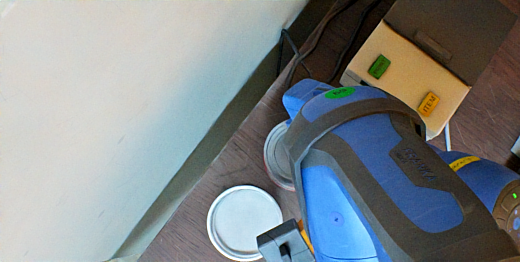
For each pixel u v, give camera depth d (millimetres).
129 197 745
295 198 828
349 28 854
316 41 844
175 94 618
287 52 1108
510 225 494
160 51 488
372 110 462
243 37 716
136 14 394
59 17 306
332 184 465
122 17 377
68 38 331
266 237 631
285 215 826
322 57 849
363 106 466
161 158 762
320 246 508
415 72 753
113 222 756
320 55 849
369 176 401
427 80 752
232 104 961
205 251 820
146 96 535
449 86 752
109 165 574
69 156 459
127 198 738
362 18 848
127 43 414
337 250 494
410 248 336
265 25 780
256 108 841
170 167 853
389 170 399
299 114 497
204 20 536
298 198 507
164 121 652
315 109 487
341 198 474
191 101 701
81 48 354
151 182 805
